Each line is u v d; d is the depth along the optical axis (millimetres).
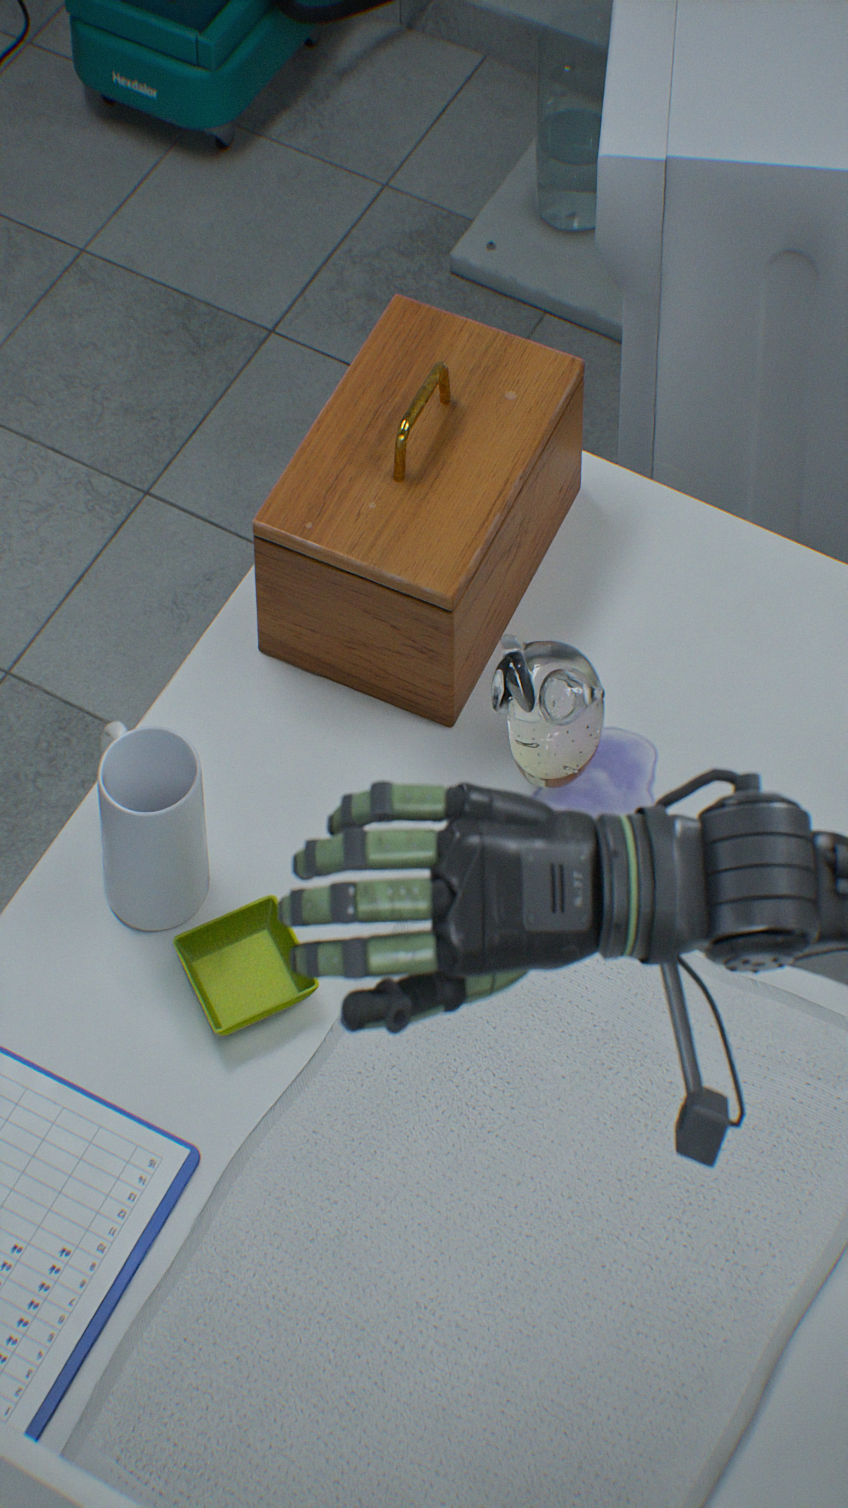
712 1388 2023
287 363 4235
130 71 4464
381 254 4387
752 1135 2156
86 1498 1651
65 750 3771
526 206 4403
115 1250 2098
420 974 1543
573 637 2480
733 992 2236
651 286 3051
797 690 2440
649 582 2520
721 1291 2073
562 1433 2003
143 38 4435
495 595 2439
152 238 4416
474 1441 2000
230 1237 2103
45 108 4622
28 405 4184
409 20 4738
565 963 1560
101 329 4286
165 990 2250
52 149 4556
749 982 2241
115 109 4618
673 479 3183
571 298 4269
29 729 3794
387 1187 2131
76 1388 2033
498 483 2426
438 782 2380
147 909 2271
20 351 4258
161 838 2235
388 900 1521
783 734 2409
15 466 4105
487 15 4653
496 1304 2068
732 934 1564
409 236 4413
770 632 2482
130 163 4531
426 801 1537
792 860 1569
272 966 2256
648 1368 2035
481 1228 2108
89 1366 2044
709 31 3104
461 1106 2175
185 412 4172
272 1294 2075
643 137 2991
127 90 4486
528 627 2488
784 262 3024
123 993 2249
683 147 2979
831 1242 2096
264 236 4416
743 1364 2034
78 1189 2131
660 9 3131
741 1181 2131
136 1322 2060
